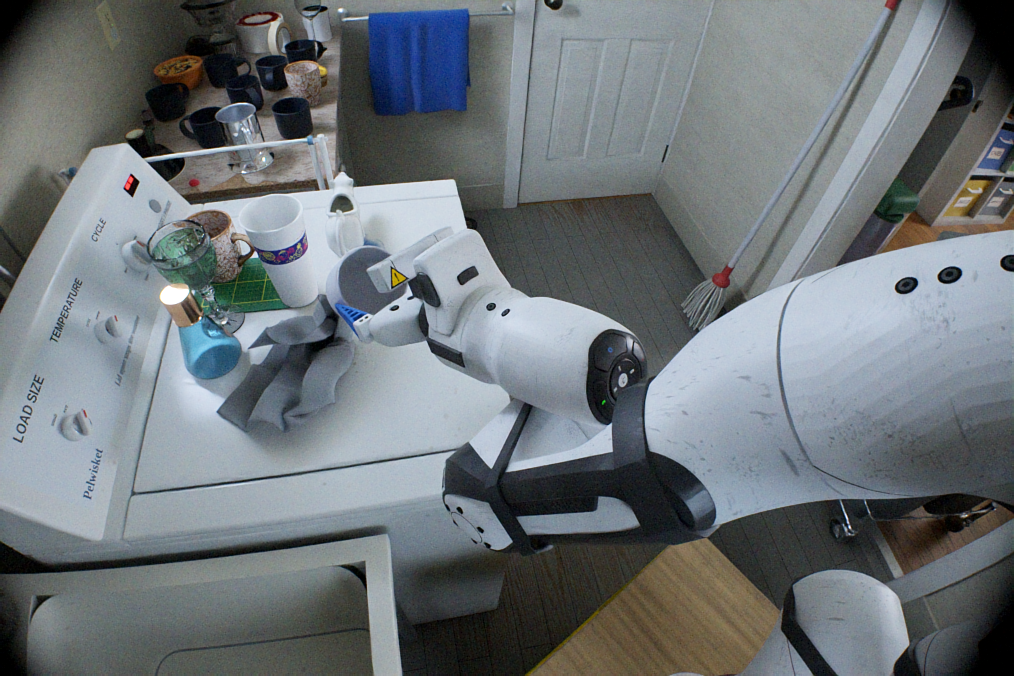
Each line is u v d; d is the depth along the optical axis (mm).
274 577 625
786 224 1713
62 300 627
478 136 2182
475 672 1268
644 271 2254
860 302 183
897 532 1528
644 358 369
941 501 1387
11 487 479
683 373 255
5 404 506
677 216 2409
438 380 735
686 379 250
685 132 2252
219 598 655
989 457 149
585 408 343
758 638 675
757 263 1899
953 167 2426
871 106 1285
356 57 1820
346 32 1742
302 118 1162
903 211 1674
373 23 1661
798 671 351
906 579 1319
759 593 715
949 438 155
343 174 909
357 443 667
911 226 2619
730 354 233
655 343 1994
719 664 653
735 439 226
